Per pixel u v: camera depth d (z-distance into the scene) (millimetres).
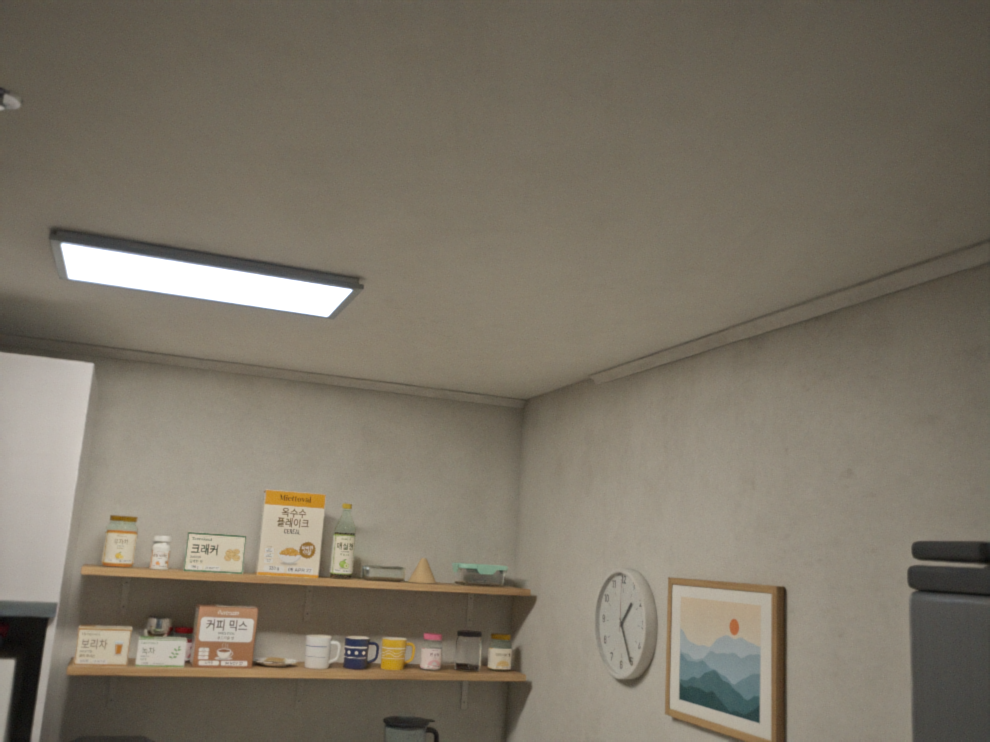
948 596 727
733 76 1133
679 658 2336
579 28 1052
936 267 1730
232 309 2432
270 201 1645
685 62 1108
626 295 2082
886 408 1820
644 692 2503
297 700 3080
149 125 1370
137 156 1485
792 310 2089
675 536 2459
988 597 695
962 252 1661
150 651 2762
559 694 2967
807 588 1964
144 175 1562
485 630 3356
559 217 1635
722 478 2296
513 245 1797
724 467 2294
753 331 2239
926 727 728
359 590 3216
